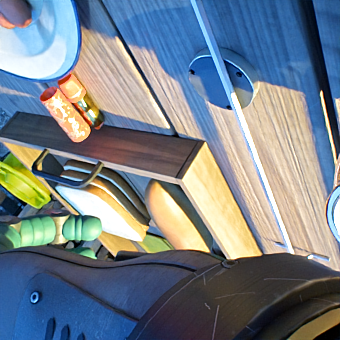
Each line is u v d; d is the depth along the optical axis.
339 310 0.073
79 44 0.335
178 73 0.339
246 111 0.333
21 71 0.432
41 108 0.533
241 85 0.297
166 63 0.337
